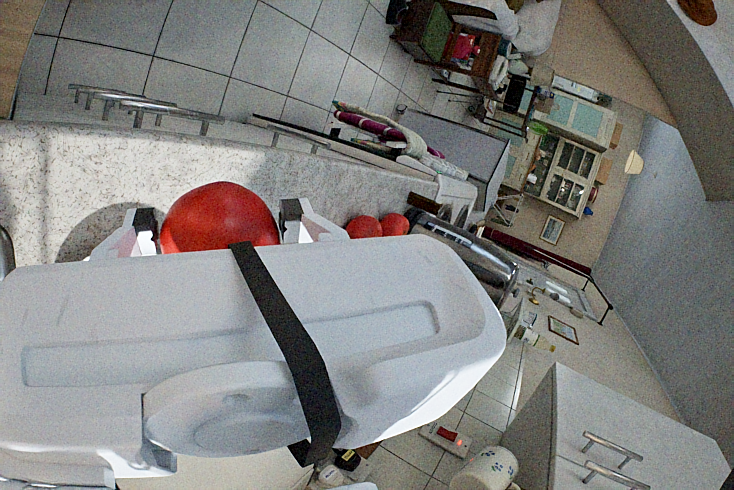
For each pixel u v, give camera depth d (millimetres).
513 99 2461
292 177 395
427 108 2800
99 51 683
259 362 73
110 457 56
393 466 651
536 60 2002
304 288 112
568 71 2092
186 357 83
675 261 1966
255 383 69
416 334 110
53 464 51
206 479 282
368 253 133
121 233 120
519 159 4876
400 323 112
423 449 725
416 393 85
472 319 111
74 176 178
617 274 3447
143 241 134
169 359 81
